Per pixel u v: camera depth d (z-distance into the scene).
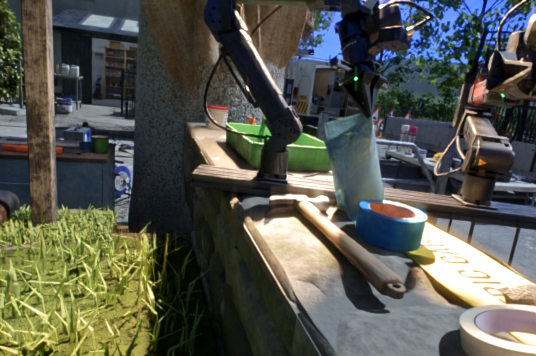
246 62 0.735
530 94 0.579
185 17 1.810
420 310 0.430
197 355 0.820
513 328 0.373
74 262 1.172
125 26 11.991
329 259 0.522
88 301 0.974
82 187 1.704
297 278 0.479
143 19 2.024
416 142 5.847
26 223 1.362
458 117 0.957
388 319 0.395
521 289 0.440
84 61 10.944
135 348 0.819
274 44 1.909
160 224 2.154
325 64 9.724
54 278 1.065
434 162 2.910
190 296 1.053
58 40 10.656
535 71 0.571
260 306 0.572
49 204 1.360
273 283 0.487
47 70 1.237
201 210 1.292
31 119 1.264
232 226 0.731
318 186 0.784
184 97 1.959
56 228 1.408
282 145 0.750
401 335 0.368
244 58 0.735
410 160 3.029
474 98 0.873
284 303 0.446
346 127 0.686
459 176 2.535
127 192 3.605
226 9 0.700
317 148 1.032
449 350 0.353
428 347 0.354
